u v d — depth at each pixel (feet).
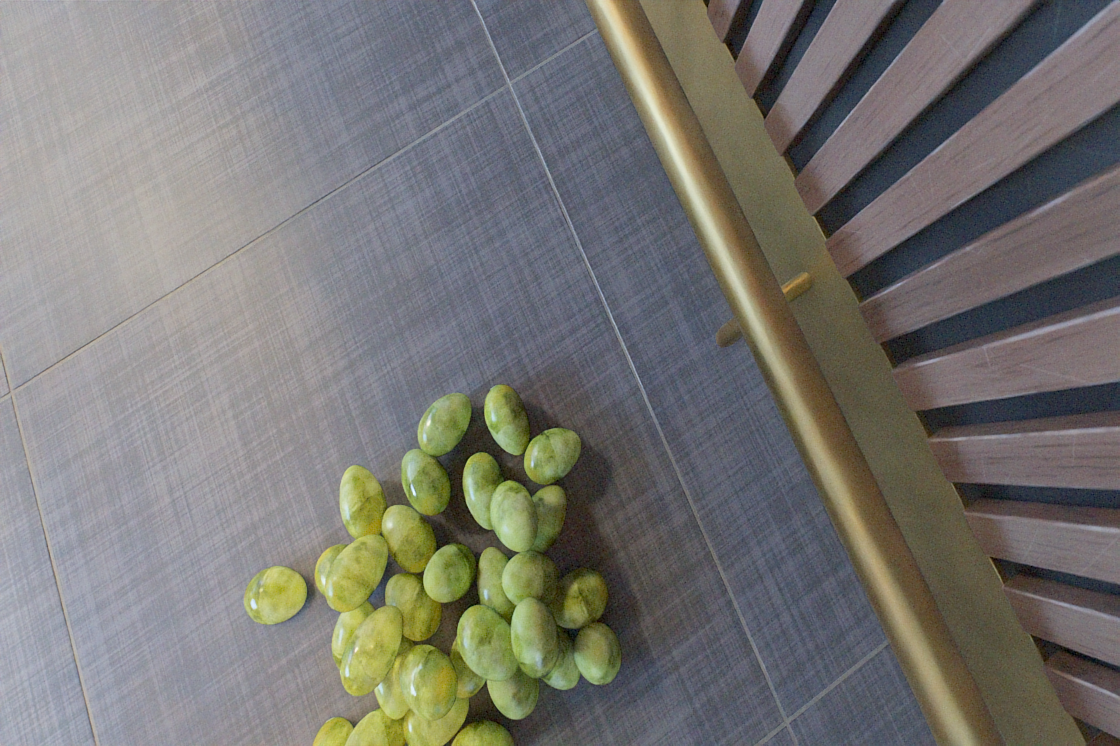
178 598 1.337
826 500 0.857
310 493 1.378
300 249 1.485
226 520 1.367
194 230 1.494
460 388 1.421
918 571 0.802
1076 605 0.824
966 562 1.071
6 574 1.347
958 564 1.097
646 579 1.342
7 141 1.539
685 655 1.313
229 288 1.467
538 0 1.611
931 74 0.714
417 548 1.240
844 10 0.807
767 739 1.285
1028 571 0.946
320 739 1.187
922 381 0.950
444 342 1.441
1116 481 0.686
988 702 1.180
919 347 0.991
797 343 0.850
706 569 1.346
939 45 0.689
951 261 0.797
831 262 1.116
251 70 1.575
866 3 0.767
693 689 1.301
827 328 1.220
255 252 1.483
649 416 1.408
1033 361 0.732
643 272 1.472
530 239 1.488
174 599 1.336
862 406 1.206
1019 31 0.638
